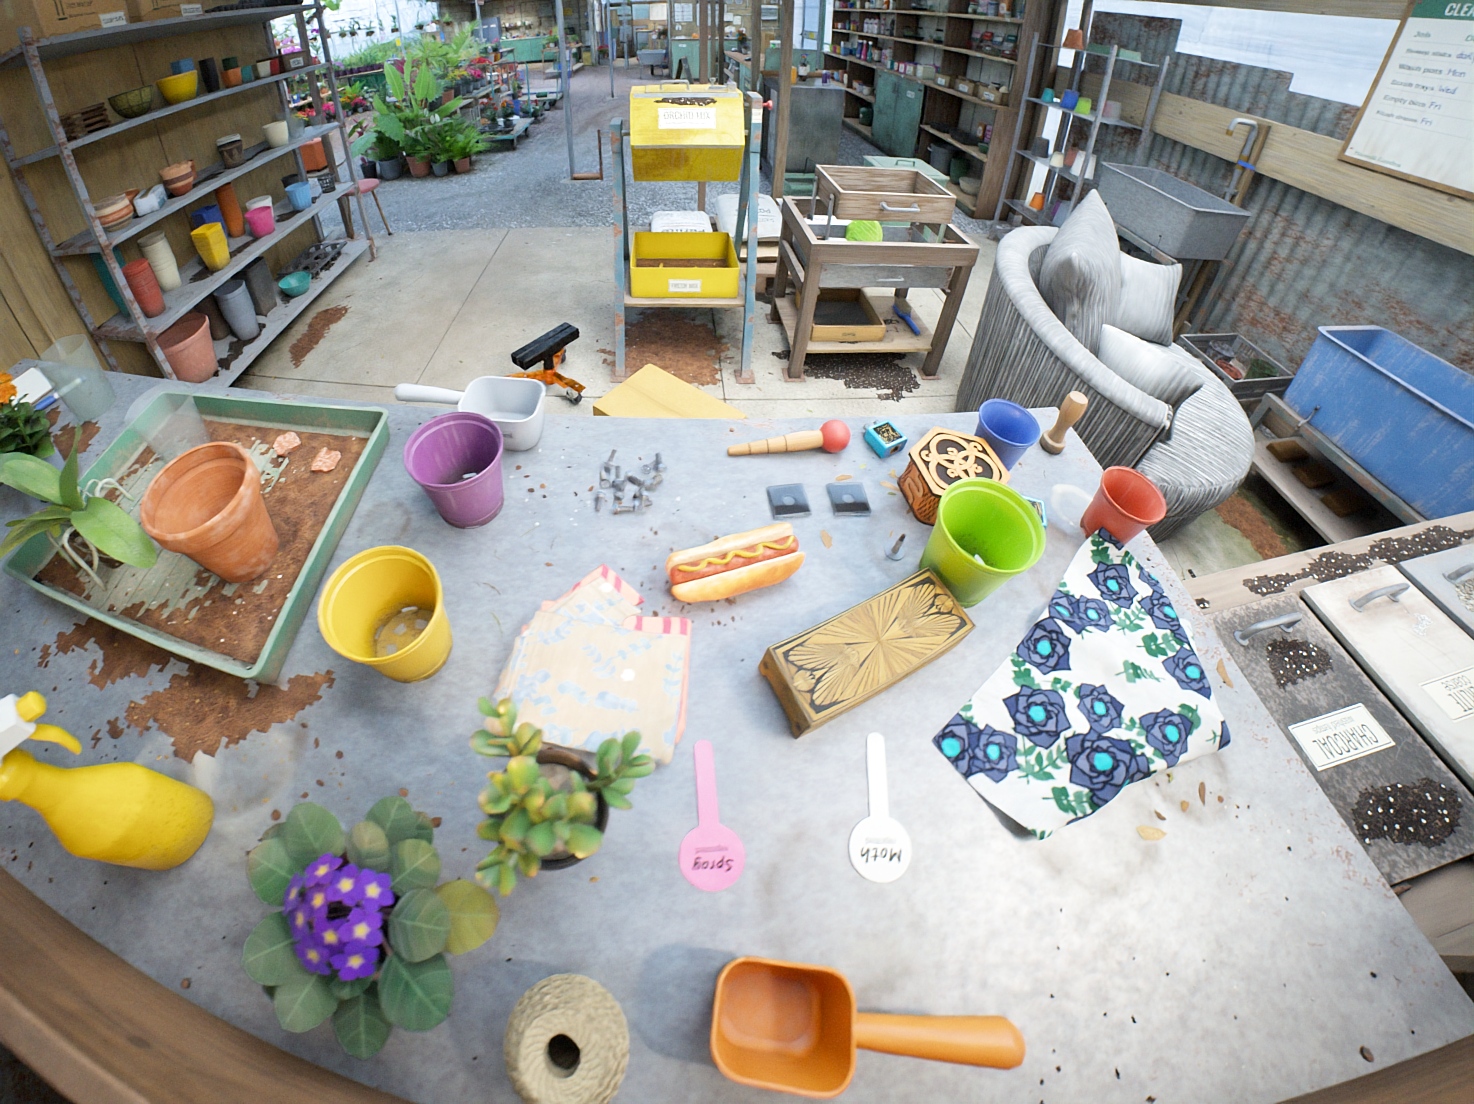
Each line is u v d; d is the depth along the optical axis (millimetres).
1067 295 1153
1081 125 2575
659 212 3131
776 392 1998
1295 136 1141
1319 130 1070
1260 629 331
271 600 487
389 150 5146
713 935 230
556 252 3245
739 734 368
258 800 305
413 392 712
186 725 352
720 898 252
